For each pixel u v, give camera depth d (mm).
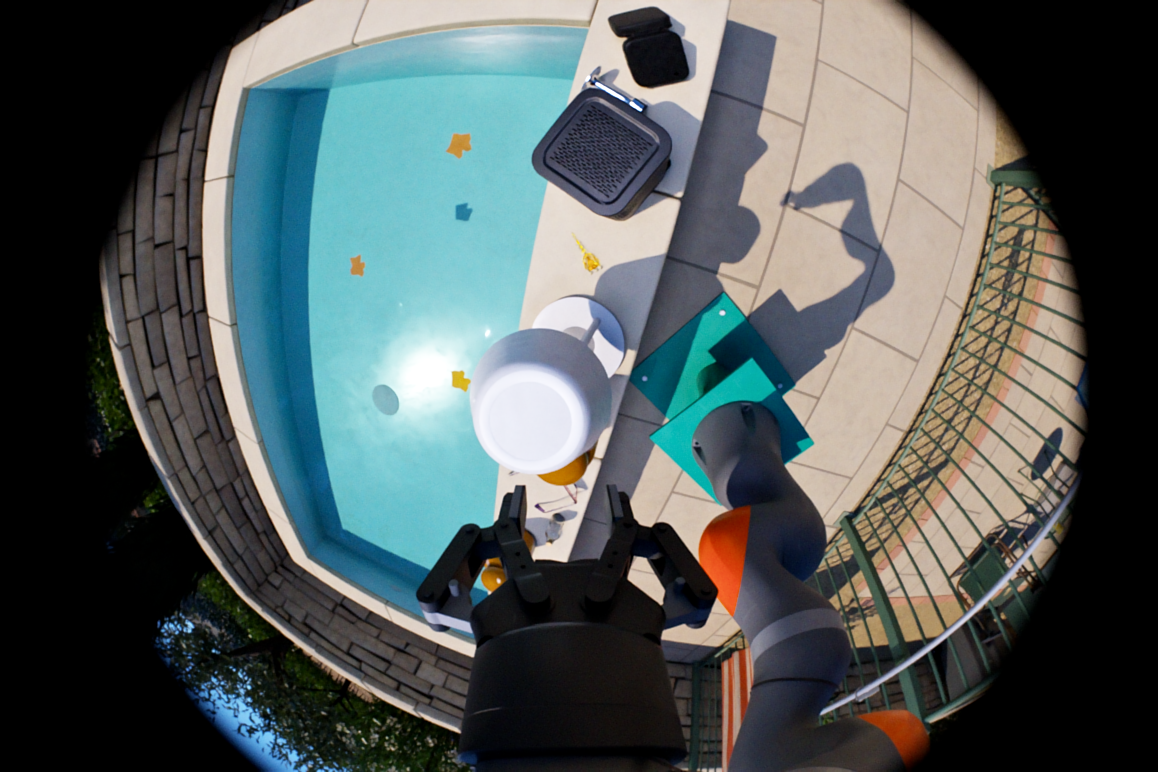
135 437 2279
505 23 454
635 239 605
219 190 668
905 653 666
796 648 290
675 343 1187
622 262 628
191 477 1171
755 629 367
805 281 1018
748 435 726
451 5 414
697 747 1514
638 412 1338
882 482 1200
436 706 1556
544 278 666
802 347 1113
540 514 939
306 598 1862
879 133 717
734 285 1078
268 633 6478
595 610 127
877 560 1484
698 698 1891
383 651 1781
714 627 1925
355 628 1844
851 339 1058
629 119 352
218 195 676
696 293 1114
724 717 1443
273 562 1947
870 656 2051
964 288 839
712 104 832
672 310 1153
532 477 884
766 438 720
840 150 794
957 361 965
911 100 601
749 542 481
